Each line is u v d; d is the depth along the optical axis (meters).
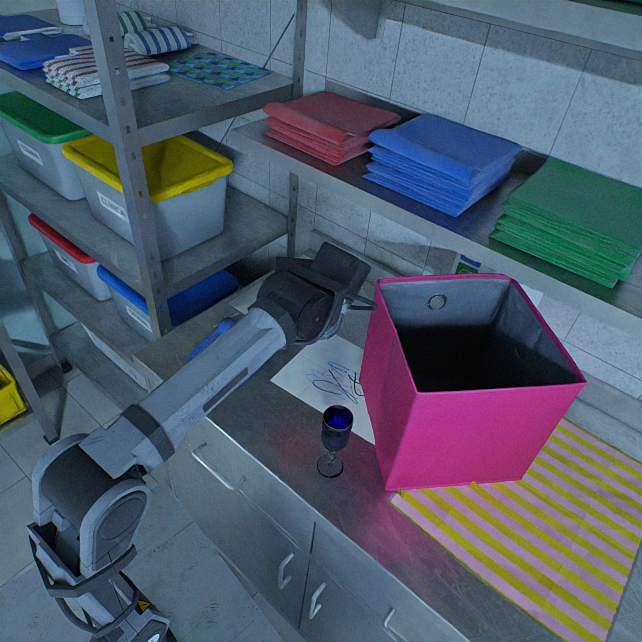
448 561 0.824
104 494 0.402
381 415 0.921
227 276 1.520
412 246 1.234
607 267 0.693
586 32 0.548
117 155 0.942
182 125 0.996
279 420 1.003
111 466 0.418
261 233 1.385
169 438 0.454
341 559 0.939
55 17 1.432
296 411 1.023
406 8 0.961
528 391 0.748
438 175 0.797
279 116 0.946
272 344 0.527
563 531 0.877
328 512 0.870
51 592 0.426
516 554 0.841
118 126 0.889
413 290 0.943
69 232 1.317
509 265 0.748
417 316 0.989
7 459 1.864
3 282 1.840
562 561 0.838
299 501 0.895
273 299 0.545
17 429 1.768
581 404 1.098
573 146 0.889
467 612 0.769
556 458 0.988
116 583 0.504
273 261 1.637
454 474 0.895
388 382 0.867
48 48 1.165
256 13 1.196
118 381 1.921
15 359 1.617
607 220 0.721
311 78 1.184
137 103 1.012
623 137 0.833
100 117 0.948
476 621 0.761
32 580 0.749
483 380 1.073
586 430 1.045
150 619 0.569
